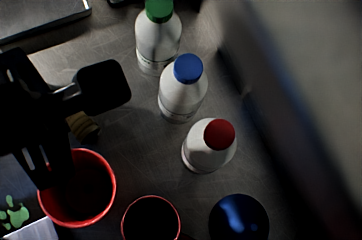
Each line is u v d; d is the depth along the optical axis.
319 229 0.547
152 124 0.615
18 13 0.641
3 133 0.273
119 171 0.590
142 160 0.598
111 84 0.354
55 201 0.519
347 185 0.084
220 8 0.107
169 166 0.600
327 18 0.094
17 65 0.375
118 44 0.647
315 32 0.093
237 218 0.551
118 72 0.361
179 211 0.583
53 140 0.392
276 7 0.094
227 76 0.650
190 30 0.667
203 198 0.592
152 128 0.614
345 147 0.086
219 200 0.590
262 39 0.092
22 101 0.308
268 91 0.098
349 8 0.096
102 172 0.577
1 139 0.268
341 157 0.085
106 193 0.573
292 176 0.565
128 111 0.617
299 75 0.089
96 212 0.556
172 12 0.480
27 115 0.309
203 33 0.668
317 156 0.087
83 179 0.574
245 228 0.528
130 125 0.611
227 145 0.434
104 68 0.353
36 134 0.317
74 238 0.558
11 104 0.307
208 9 0.626
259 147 0.622
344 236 0.090
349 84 0.090
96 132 0.575
